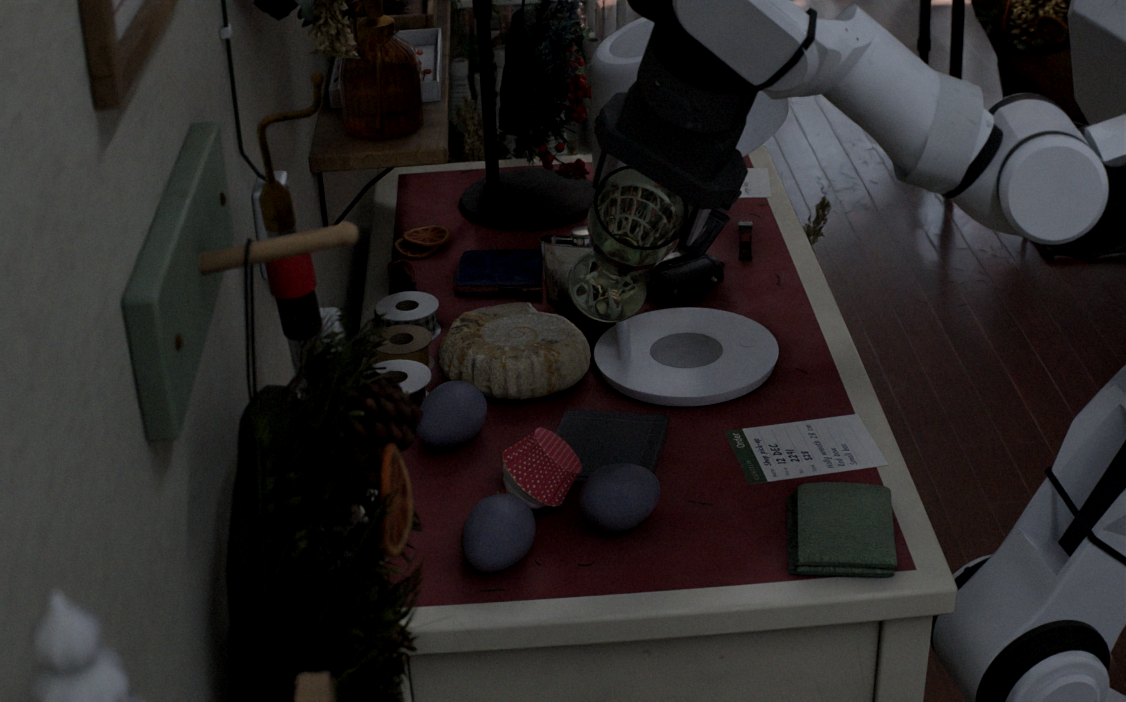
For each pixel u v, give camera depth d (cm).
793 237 197.7
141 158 84.5
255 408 90.9
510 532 138.8
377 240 202.3
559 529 146.8
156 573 81.7
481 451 158.8
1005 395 306.1
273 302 130.9
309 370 98.7
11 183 60.8
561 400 166.6
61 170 68.3
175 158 93.7
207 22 106.4
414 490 153.3
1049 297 340.2
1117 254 356.9
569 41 195.6
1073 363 315.3
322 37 121.5
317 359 96.8
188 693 86.8
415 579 92.2
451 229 204.1
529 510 141.5
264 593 88.6
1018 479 281.0
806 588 137.3
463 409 156.6
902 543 142.0
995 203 113.6
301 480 96.3
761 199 207.9
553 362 164.5
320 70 176.0
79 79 71.9
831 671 142.2
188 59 99.1
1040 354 319.1
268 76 134.8
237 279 113.8
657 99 119.2
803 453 155.6
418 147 161.0
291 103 149.4
